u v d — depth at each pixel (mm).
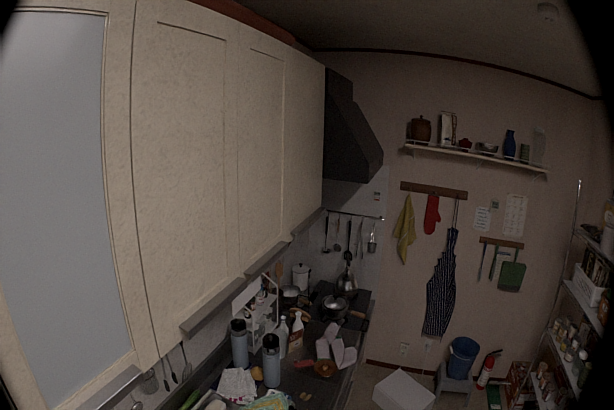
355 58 2135
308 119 1334
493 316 2054
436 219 2114
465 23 1131
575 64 950
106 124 429
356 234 2432
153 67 507
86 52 363
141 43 464
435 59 1887
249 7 1309
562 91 1449
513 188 1819
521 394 1638
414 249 2259
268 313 1675
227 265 858
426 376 2390
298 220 1353
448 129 1863
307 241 2586
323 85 1483
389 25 1453
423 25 1334
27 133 288
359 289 2343
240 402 1202
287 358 1509
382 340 2531
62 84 333
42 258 334
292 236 1306
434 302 2208
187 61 603
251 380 1317
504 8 809
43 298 334
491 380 2129
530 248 1823
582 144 1439
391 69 2044
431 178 2096
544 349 1848
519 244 1855
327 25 1599
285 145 1132
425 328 2282
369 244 2315
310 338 1669
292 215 1280
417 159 2113
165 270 623
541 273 1800
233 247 872
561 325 1278
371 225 2364
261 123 958
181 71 592
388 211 2288
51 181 344
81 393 386
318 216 1515
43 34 273
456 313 2198
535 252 1806
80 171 398
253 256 999
